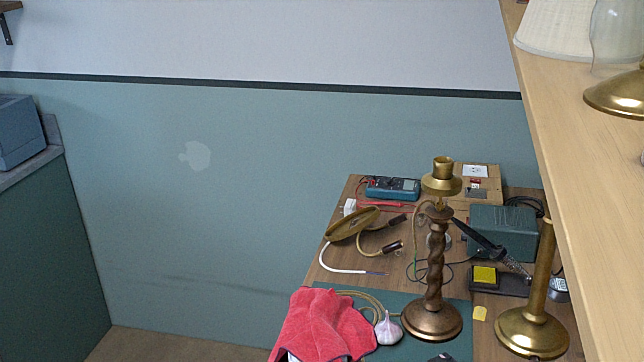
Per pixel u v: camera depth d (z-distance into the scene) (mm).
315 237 1952
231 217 2003
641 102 565
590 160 484
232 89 1758
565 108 600
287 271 2058
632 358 280
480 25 1486
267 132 1800
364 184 1701
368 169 1773
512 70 1520
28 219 1898
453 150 1672
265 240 2014
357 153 1756
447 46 1533
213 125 1838
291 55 1657
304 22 1600
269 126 1788
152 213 2087
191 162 1931
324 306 1110
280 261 2044
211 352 2279
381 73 1615
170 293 2268
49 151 1973
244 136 1829
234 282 2151
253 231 2008
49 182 1984
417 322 1104
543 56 789
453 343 1085
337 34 1592
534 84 678
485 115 1597
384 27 1550
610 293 326
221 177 1930
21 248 1877
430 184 967
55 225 2033
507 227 1284
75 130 1990
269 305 2163
